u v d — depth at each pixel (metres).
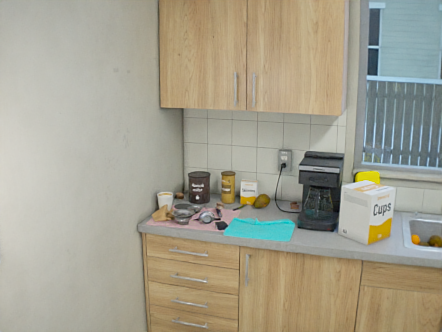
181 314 2.535
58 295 1.833
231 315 2.437
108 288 2.207
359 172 2.494
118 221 2.260
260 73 2.374
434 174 2.557
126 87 2.233
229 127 2.827
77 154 1.902
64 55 1.760
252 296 2.373
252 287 2.362
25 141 1.597
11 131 1.525
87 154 1.971
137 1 2.250
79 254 1.962
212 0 2.364
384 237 2.238
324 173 2.285
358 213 2.187
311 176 2.307
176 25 2.454
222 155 2.880
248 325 2.419
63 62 1.759
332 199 2.470
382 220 2.197
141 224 2.443
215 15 2.378
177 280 2.492
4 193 1.515
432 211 2.556
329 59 2.251
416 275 2.084
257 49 2.351
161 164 2.673
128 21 2.189
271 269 2.307
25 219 1.624
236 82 2.423
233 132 2.826
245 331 2.433
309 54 2.276
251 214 2.593
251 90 2.408
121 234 2.296
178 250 2.401
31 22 1.563
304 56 2.286
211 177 2.935
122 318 2.354
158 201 2.596
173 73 2.519
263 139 2.778
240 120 2.796
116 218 2.240
